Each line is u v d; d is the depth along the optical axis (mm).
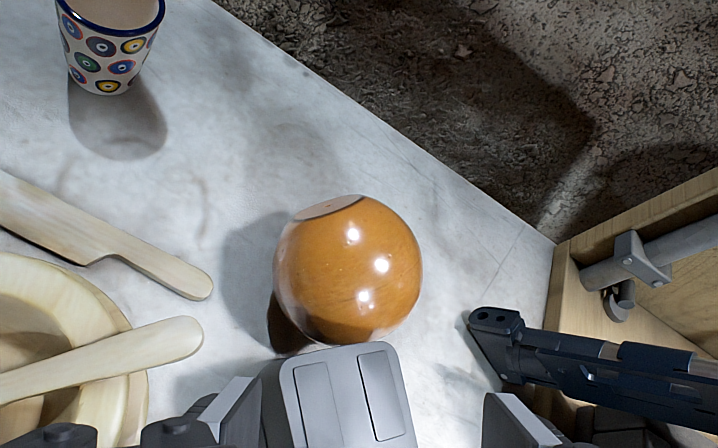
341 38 862
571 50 866
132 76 286
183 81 323
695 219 332
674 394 242
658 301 402
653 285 359
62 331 205
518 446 107
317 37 862
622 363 241
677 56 862
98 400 199
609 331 384
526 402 342
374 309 237
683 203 326
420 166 390
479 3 825
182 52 332
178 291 263
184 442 88
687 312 400
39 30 292
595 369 280
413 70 882
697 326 408
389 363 232
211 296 274
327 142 357
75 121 279
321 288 235
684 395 240
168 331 204
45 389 192
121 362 198
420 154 395
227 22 360
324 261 235
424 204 375
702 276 367
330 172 347
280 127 343
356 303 234
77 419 194
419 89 901
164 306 260
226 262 286
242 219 302
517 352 312
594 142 952
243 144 324
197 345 204
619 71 880
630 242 349
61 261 247
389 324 247
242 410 114
